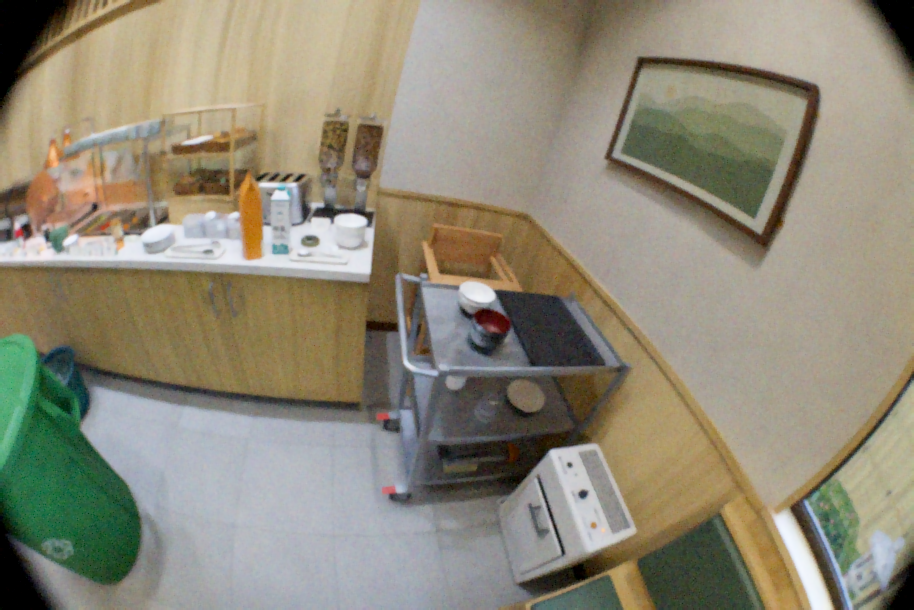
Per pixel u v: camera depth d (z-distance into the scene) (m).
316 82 1.145
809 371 0.427
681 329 0.844
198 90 0.931
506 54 1.255
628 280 1.084
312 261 1.038
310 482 1.186
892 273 0.204
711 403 0.706
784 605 0.250
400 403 1.456
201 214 1.031
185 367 1.127
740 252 0.642
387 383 1.796
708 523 0.552
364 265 1.114
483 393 1.236
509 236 1.930
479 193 1.720
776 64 0.382
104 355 0.918
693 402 0.761
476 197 1.731
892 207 0.178
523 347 0.963
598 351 1.005
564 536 0.810
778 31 0.318
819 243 0.404
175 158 0.834
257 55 0.953
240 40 0.864
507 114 1.465
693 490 0.695
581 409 1.284
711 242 0.738
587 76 1.257
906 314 0.167
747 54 0.462
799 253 0.464
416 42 1.142
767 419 0.523
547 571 0.848
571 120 1.420
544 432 1.124
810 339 0.433
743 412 0.599
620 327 1.111
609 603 0.662
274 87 1.090
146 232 0.811
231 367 1.199
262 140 1.234
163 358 1.059
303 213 1.245
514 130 1.528
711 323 0.737
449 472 1.268
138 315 0.895
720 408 0.674
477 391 1.237
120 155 0.893
